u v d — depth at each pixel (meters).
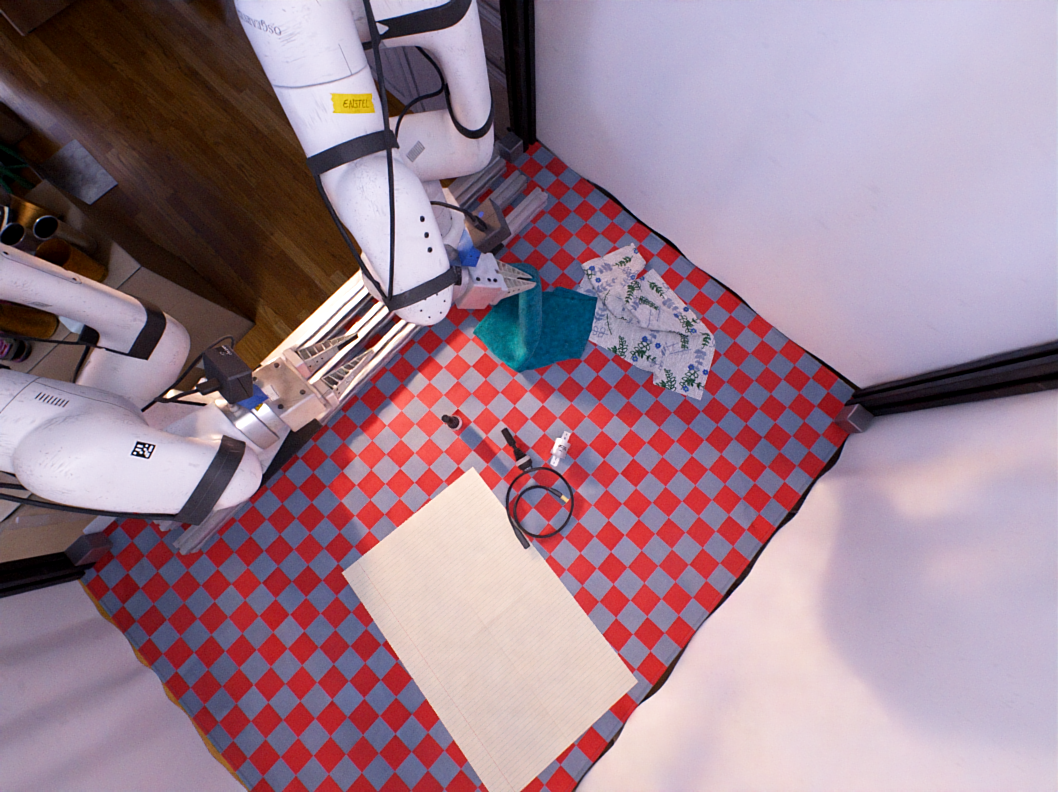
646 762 0.560
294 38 0.277
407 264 0.382
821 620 0.510
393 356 0.782
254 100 1.998
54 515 1.222
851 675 0.423
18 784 0.488
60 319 1.234
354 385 0.744
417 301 0.405
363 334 0.762
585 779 0.640
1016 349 0.511
